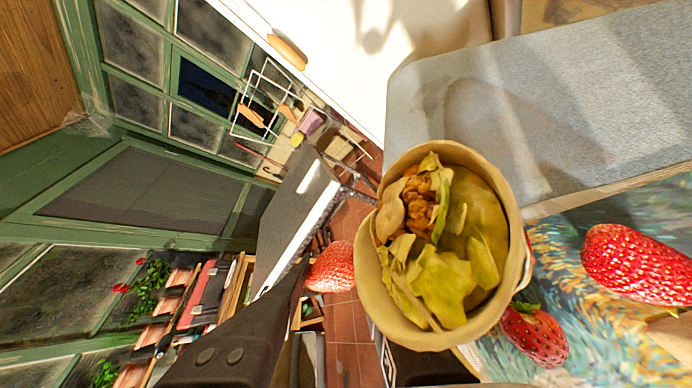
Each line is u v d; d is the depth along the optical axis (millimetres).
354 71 423
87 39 1028
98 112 1359
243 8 307
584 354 97
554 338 92
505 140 173
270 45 358
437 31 382
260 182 2146
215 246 1427
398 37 380
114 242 1059
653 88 115
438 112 257
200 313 946
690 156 96
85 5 924
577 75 149
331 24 344
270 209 1241
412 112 304
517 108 176
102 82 1209
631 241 80
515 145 165
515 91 184
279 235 855
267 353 52
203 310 959
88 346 852
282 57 377
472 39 406
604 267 87
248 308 67
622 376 86
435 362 53
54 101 1116
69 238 951
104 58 1140
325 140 1964
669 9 123
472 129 205
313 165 845
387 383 58
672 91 109
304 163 971
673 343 79
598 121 129
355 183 1626
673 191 95
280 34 344
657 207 97
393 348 59
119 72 1182
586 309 102
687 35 112
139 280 987
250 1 302
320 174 745
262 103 1517
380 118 548
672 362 79
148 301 979
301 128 1554
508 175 160
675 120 104
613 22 144
